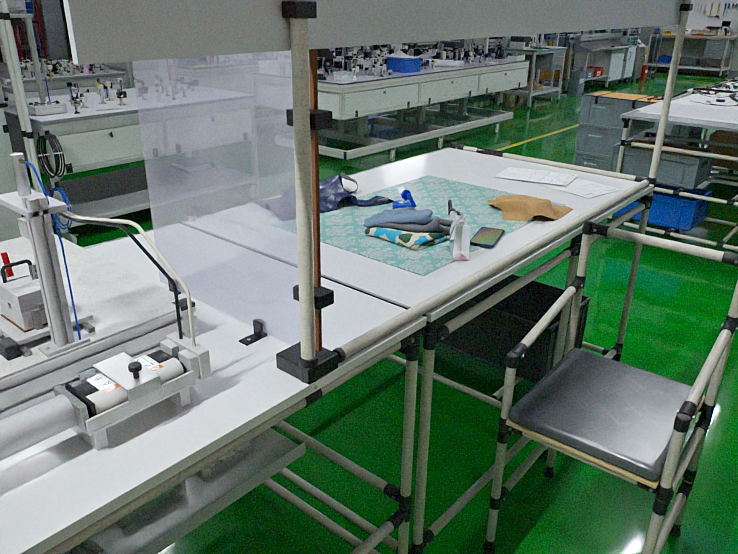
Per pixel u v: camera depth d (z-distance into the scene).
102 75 6.301
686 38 15.908
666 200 4.530
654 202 4.588
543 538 2.124
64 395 1.012
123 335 1.245
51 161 4.193
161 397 1.095
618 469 1.654
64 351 1.164
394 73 6.735
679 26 2.358
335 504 2.035
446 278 1.691
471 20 1.354
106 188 5.125
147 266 1.736
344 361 1.300
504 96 11.689
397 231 1.916
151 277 1.670
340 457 1.827
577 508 2.252
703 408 1.950
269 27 0.960
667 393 1.894
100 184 5.229
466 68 7.369
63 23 10.925
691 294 3.910
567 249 2.100
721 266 4.331
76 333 1.210
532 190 2.480
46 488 0.956
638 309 3.710
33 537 0.870
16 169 1.115
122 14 0.786
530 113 9.997
